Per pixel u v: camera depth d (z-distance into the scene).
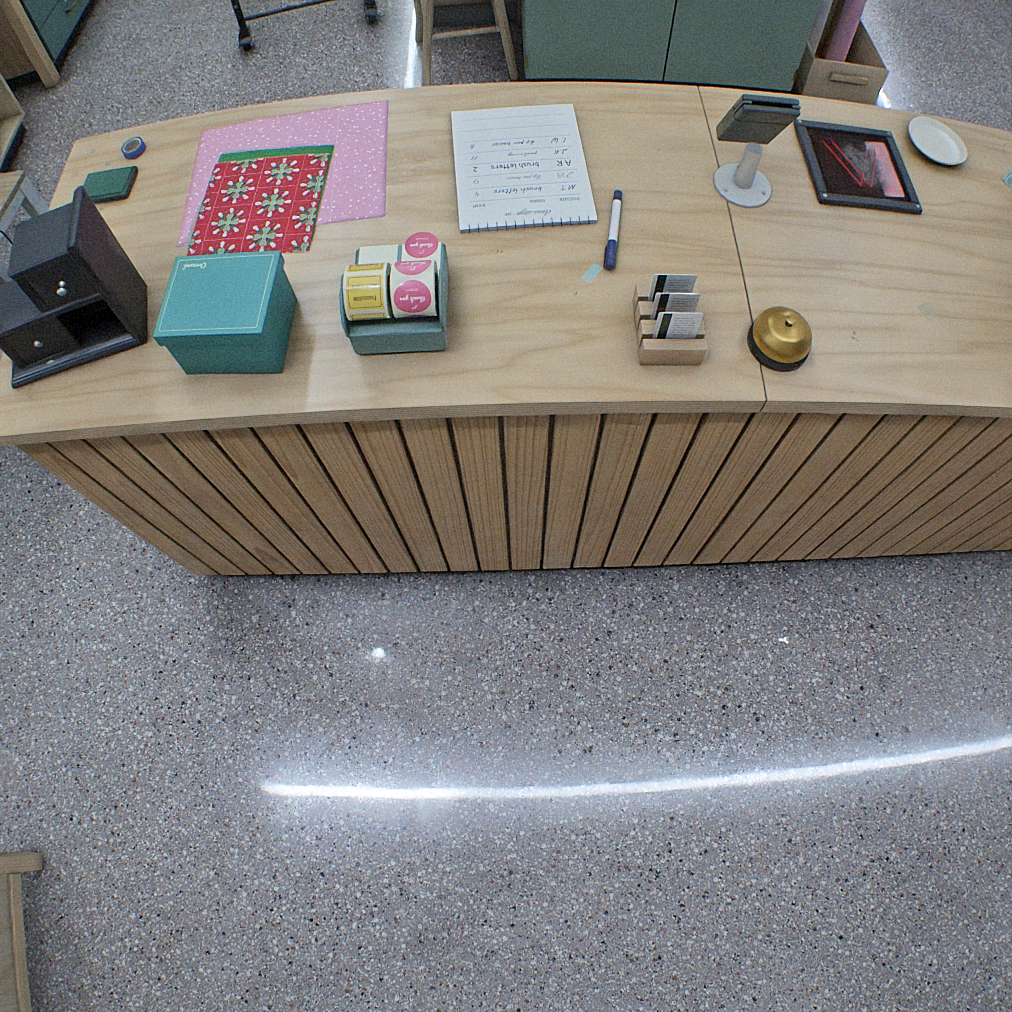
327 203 1.073
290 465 1.169
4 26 2.180
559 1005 1.537
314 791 1.695
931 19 2.576
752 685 1.758
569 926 1.596
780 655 1.778
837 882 1.606
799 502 1.387
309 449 1.117
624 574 1.844
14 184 1.456
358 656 1.792
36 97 2.483
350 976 1.559
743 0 1.906
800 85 2.287
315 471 1.195
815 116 1.133
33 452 1.066
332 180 1.087
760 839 1.647
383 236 1.050
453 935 1.592
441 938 1.590
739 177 1.050
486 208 1.053
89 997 1.513
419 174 1.087
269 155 1.105
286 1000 1.536
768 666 1.771
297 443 1.093
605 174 1.082
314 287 1.026
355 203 1.071
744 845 1.644
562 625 1.809
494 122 1.109
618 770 1.705
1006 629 1.780
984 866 1.593
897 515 1.476
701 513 1.435
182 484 1.225
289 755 1.720
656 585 1.835
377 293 0.887
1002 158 1.122
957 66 2.471
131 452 1.092
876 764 1.690
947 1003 1.485
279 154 1.105
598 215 1.057
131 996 1.521
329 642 1.802
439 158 1.096
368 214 1.064
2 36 2.224
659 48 2.120
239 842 1.655
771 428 1.082
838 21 2.076
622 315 1.004
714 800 1.679
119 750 1.718
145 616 1.822
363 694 1.764
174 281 0.909
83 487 1.216
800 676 1.762
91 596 1.839
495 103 1.134
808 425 1.070
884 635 1.786
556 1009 1.533
